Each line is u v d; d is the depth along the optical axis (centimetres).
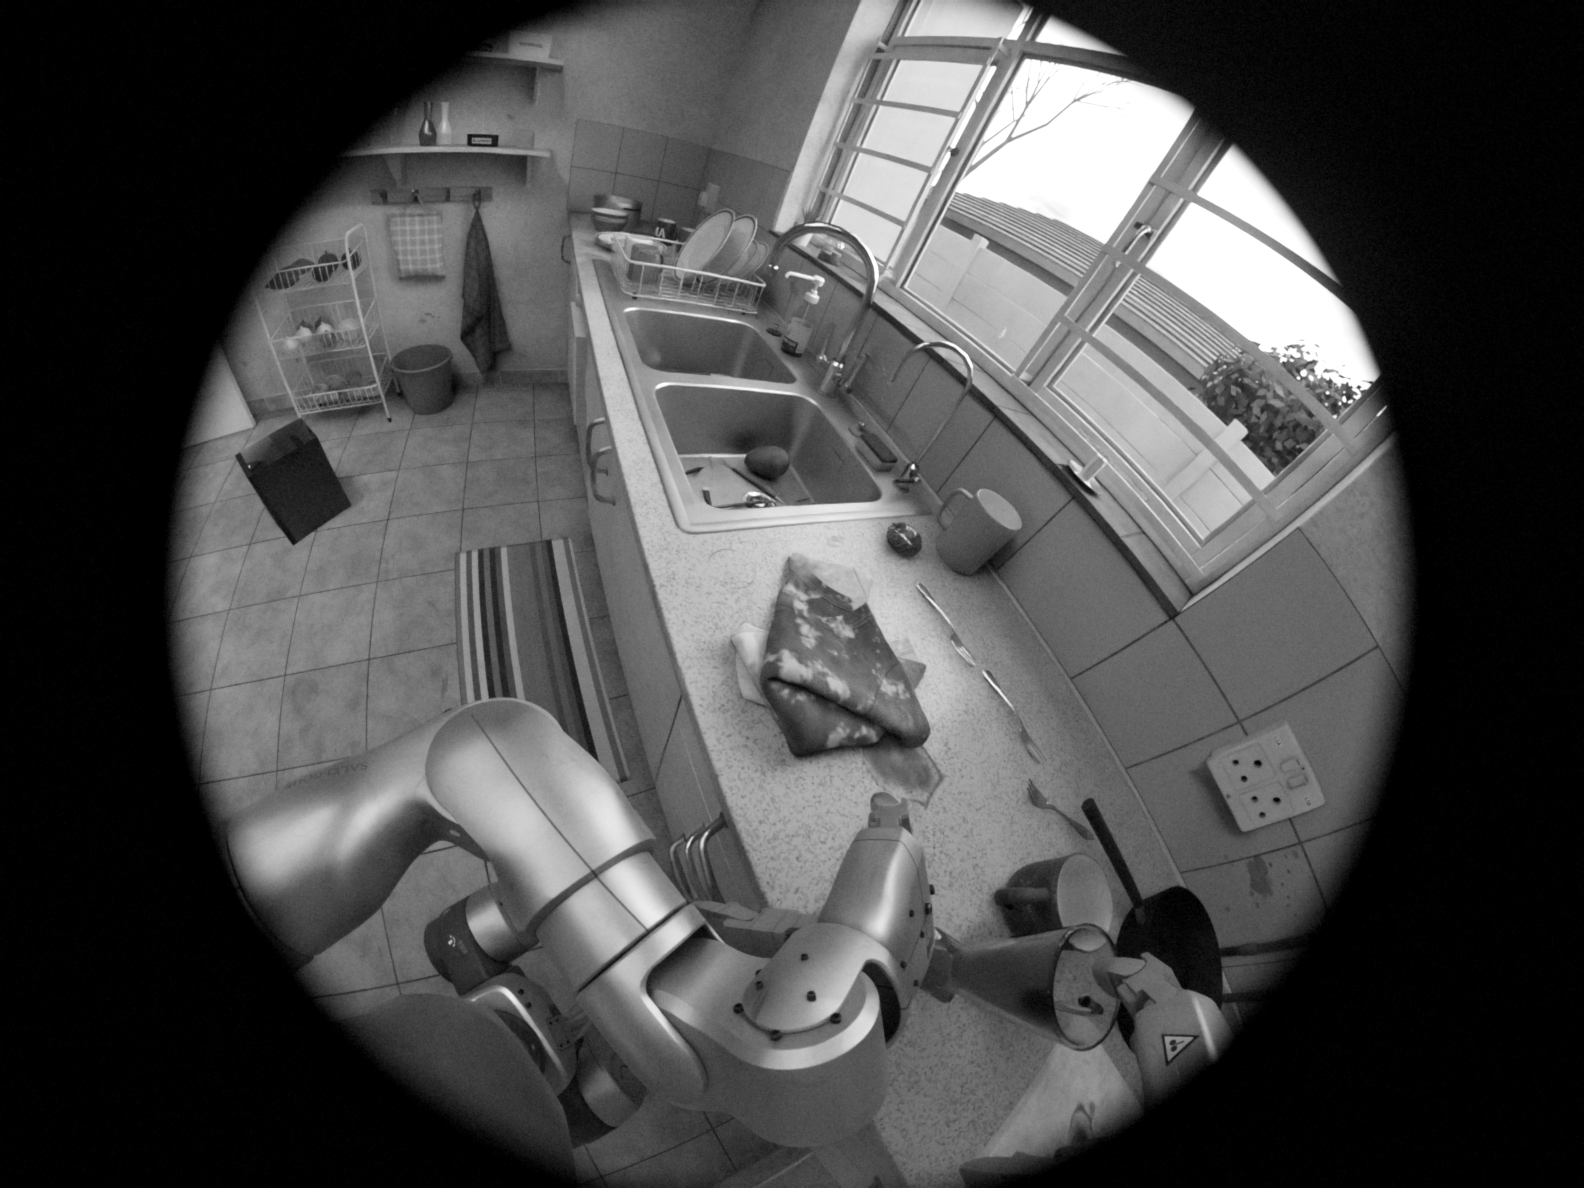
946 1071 24.0
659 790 94.3
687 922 13.2
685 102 113.9
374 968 55.0
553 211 131.4
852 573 54.0
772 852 32.3
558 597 131.0
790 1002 9.9
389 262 111.0
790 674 37.1
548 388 194.7
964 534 61.0
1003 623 62.5
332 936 8.3
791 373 90.2
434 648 105.5
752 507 81.1
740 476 85.8
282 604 88.1
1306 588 30.2
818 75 75.0
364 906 9.6
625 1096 27.1
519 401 181.2
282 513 89.7
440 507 132.4
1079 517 55.0
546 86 88.3
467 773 13.5
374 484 125.4
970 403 67.5
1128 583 50.1
